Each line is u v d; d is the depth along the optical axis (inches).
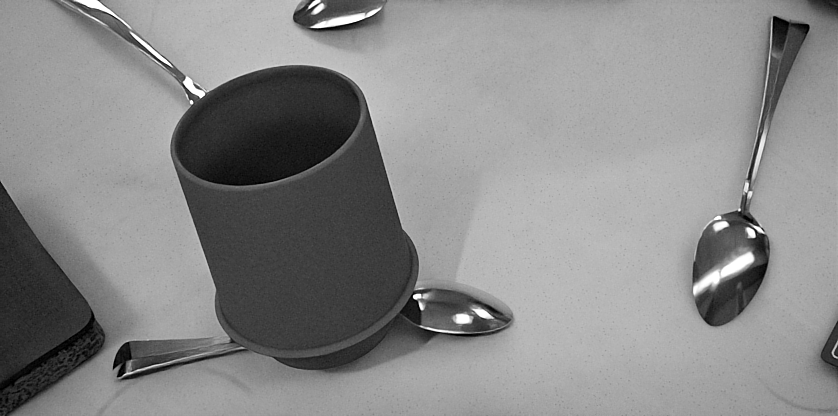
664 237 22.35
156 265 22.06
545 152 23.22
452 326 20.72
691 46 24.41
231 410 20.75
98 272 21.99
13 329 20.11
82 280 21.92
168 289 21.83
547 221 22.51
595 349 21.30
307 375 21.05
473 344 21.34
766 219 22.54
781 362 21.20
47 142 23.30
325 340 19.13
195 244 22.27
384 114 23.63
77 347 20.72
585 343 21.35
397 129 23.46
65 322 20.17
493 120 23.57
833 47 24.40
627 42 24.46
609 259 22.14
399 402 20.82
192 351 20.91
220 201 17.54
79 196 22.74
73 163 23.08
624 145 23.30
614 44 24.43
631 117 23.60
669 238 22.35
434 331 21.45
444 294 21.07
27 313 20.26
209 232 18.26
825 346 21.03
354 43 24.44
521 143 23.32
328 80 19.22
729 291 21.36
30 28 24.58
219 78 24.02
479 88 23.92
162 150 23.22
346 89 18.95
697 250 21.67
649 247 22.26
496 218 22.54
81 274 21.97
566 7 24.88
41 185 22.85
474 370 21.10
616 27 24.64
